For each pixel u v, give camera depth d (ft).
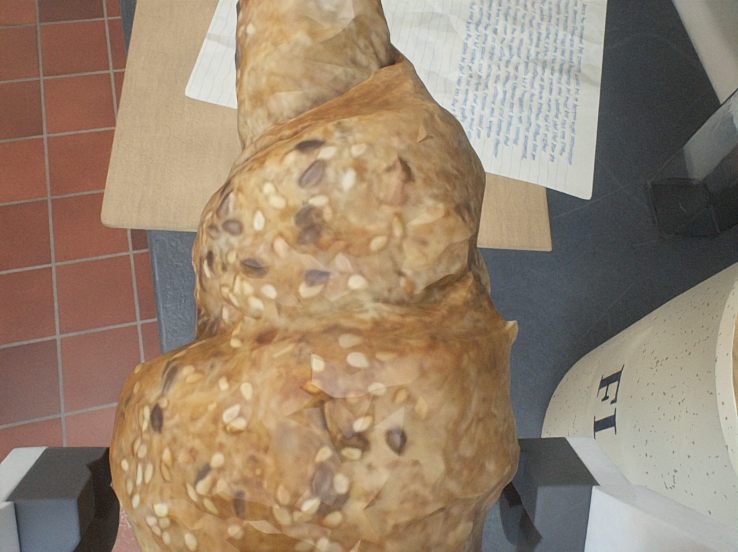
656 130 1.626
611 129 1.609
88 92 4.818
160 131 1.430
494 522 1.235
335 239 0.277
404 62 0.326
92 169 4.599
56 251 4.350
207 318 0.312
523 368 1.354
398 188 0.280
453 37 1.629
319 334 0.273
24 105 4.712
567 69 1.650
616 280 1.457
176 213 1.365
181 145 1.424
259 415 0.267
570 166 1.544
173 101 1.462
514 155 1.525
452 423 0.274
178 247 1.353
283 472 0.263
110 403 4.044
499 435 0.296
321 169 0.274
